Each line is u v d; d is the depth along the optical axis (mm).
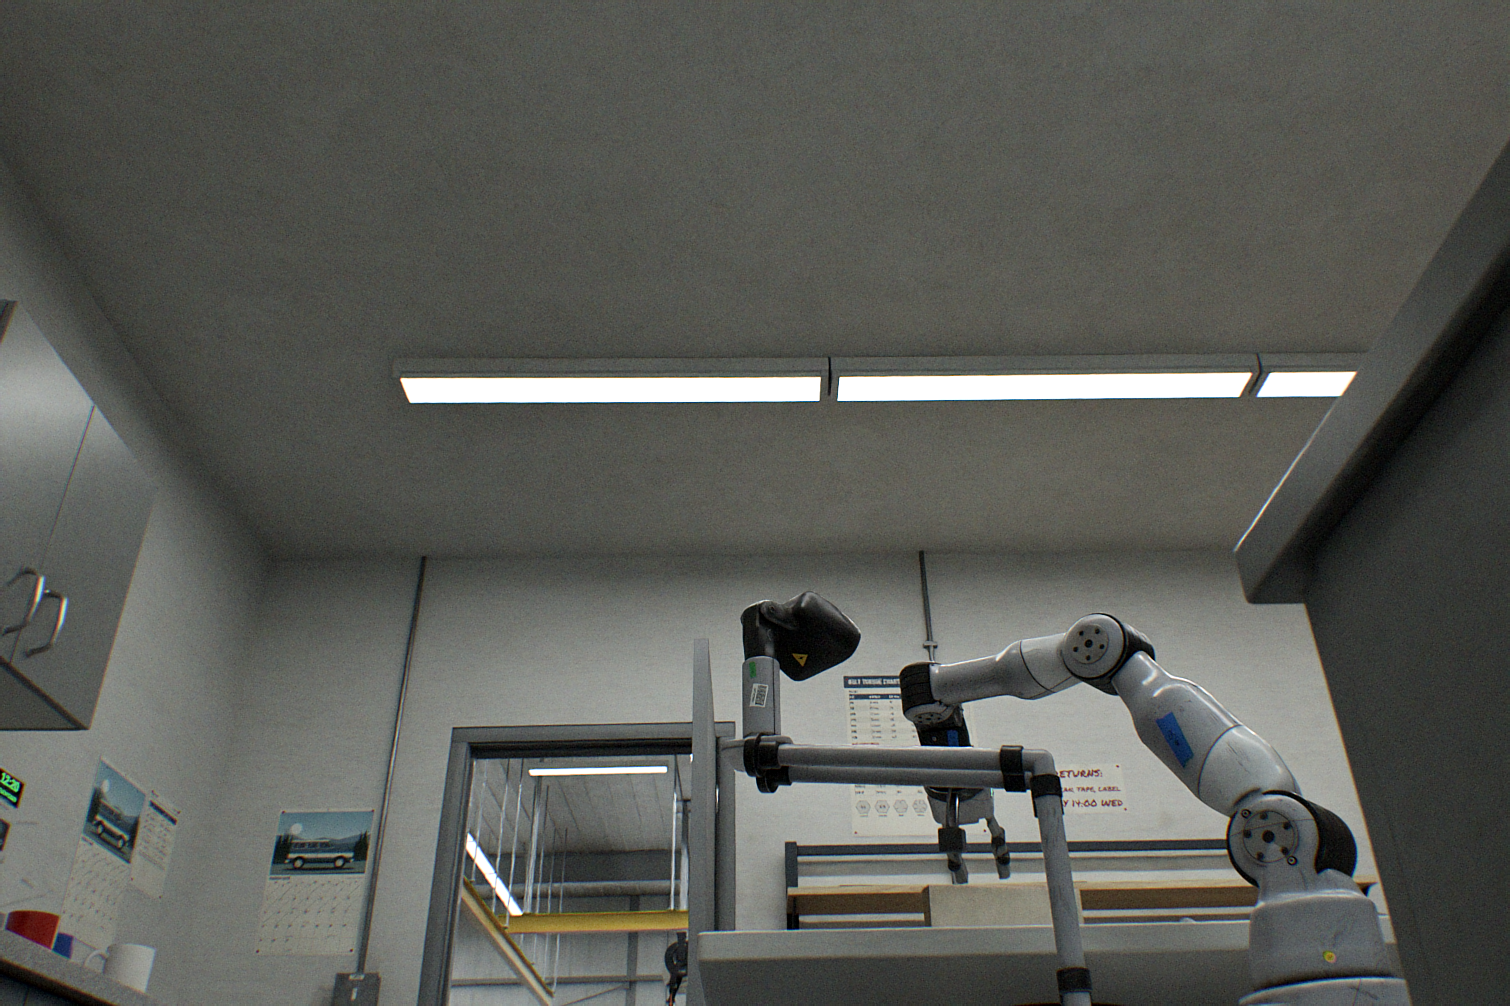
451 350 3421
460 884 3878
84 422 2502
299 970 3664
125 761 3344
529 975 11404
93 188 2877
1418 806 364
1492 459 327
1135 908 3776
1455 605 345
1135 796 4012
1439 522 353
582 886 15468
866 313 3328
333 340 3374
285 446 3799
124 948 2187
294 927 3730
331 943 3707
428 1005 3622
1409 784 370
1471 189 2993
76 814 3084
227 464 3875
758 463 3944
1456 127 2824
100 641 2556
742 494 4103
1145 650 1085
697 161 2856
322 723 4083
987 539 4406
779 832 3919
